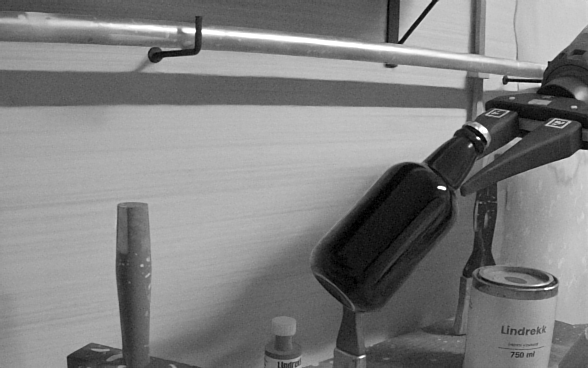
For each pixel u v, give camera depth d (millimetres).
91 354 511
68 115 543
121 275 480
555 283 690
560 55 633
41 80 523
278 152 695
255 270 696
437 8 834
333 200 756
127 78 573
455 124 888
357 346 587
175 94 607
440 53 748
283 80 687
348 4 732
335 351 606
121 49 566
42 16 456
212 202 650
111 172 576
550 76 639
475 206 818
